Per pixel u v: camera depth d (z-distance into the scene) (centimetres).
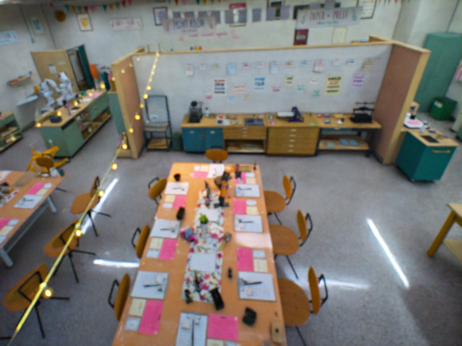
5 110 655.4
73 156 574.3
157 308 213.6
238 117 530.0
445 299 268.4
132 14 757.4
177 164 396.0
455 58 576.3
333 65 470.9
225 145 551.8
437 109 602.5
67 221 402.3
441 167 401.9
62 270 328.2
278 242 292.4
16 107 688.8
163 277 236.6
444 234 290.5
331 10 432.5
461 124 515.3
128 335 197.9
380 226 353.9
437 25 608.9
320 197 410.4
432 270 295.8
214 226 285.1
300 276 300.3
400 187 417.8
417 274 293.0
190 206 314.9
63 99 619.4
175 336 195.2
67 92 674.0
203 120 528.9
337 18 437.2
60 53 726.3
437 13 597.2
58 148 524.1
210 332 195.8
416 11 606.0
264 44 748.9
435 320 252.5
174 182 357.5
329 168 473.8
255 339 190.0
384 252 319.6
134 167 520.0
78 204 366.3
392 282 287.2
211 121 522.1
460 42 559.7
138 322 205.3
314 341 244.3
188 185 349.7
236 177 336.7
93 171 517.5
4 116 616.6
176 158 538.4
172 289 226.8
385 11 668.2
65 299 291.5
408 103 412.6
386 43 440.3
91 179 494.4
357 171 460.8
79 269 327.8
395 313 260.2
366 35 701.6
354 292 280.6
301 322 221.9
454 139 529.5
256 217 291.7
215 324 200.3
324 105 510.7
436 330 245.3
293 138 490.7
